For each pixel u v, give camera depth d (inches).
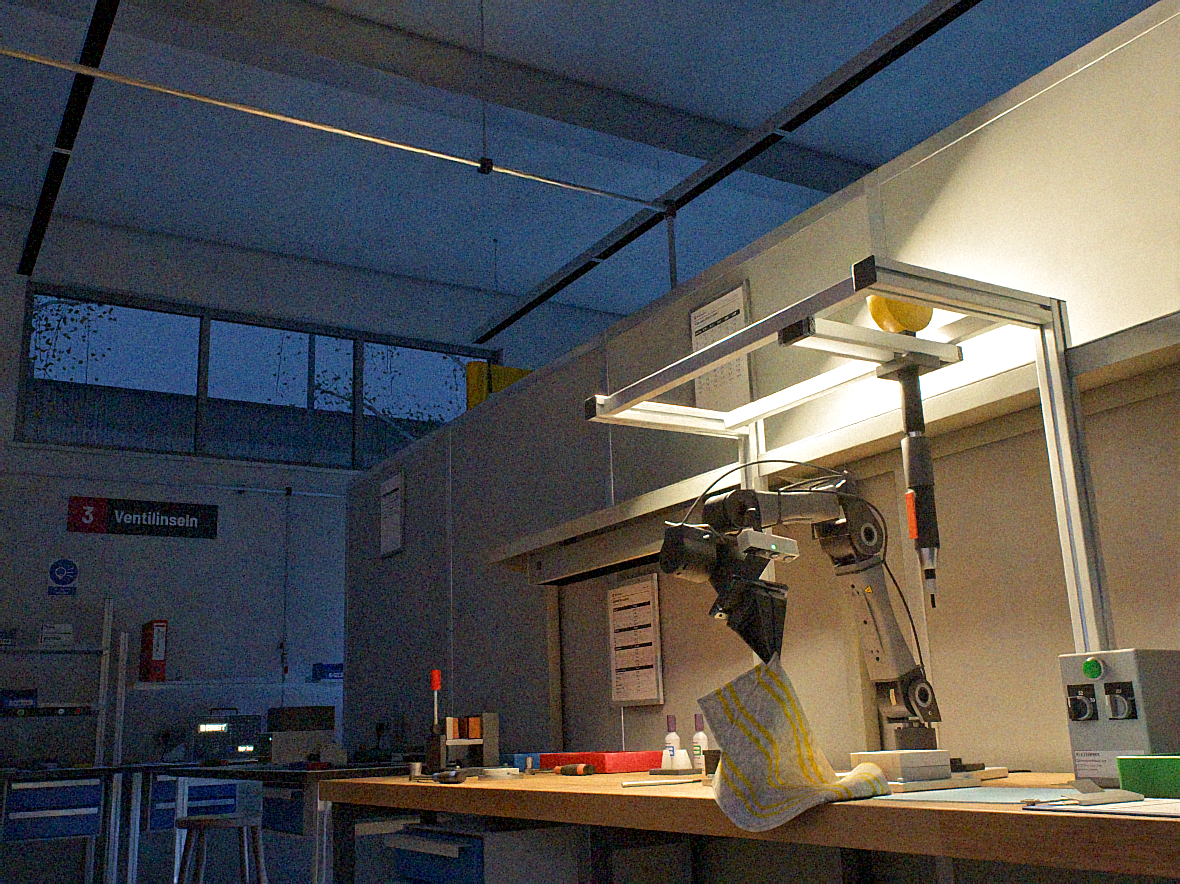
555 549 122.09
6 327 252.83
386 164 246.60
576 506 133.24
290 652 268.44
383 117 227.99
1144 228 74.16
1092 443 75.93
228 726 243.96
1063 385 66.88
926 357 69.65
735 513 66.72
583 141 216.36
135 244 271.48
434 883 100.28
